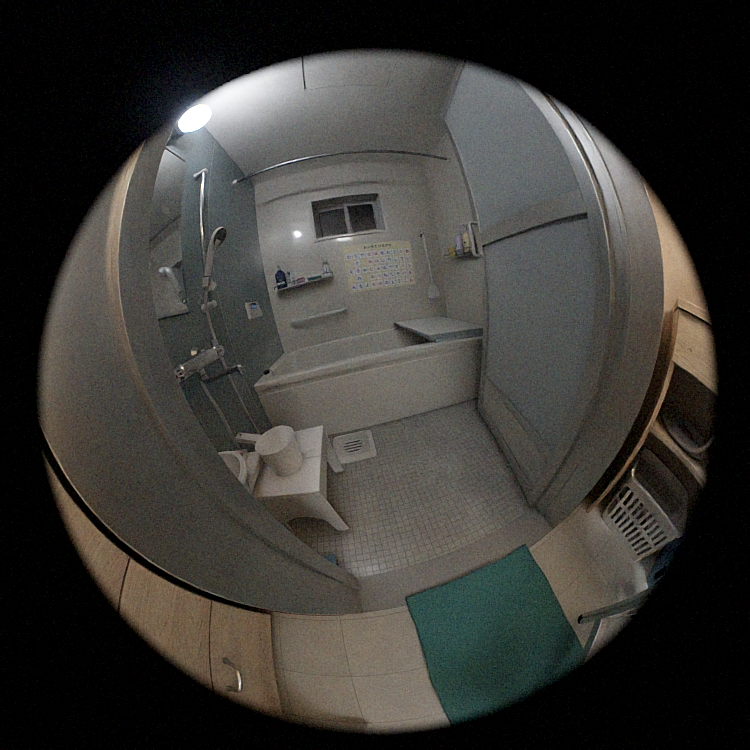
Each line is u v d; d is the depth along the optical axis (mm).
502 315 711
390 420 1236
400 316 1661
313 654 177
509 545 434
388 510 693
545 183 172
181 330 429
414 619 293
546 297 405
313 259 1304
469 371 1183
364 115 329
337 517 578
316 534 617
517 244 445
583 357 307
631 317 135
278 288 1279
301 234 1179
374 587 417
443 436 1024
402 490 771
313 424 1139
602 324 214
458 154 416
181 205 237
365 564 498
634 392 160
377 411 1182
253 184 782
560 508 390
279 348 1490
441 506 664
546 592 211
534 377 555
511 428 747
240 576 100
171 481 82
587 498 418
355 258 1365
